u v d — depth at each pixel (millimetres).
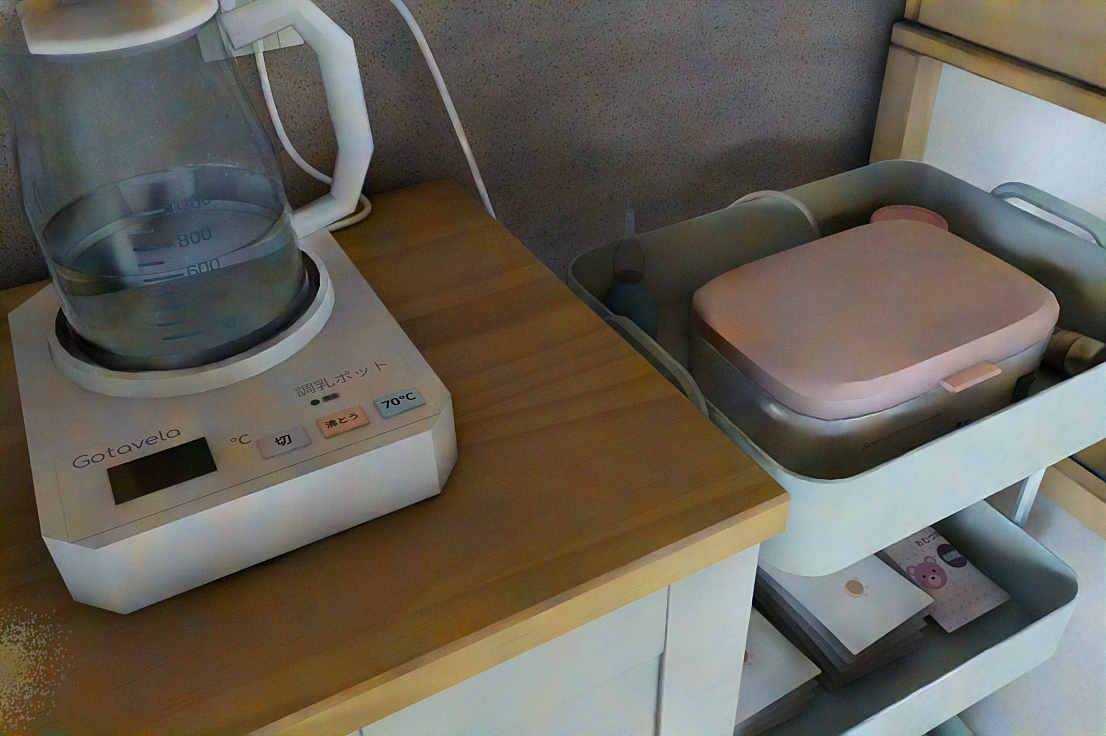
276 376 496
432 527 471
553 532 465
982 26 858
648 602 483
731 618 532
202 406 479
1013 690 1089
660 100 876
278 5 475
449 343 595
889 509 599
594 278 797
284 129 723
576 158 865
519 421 533
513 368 572
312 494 444
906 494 599
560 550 456
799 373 605
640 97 864
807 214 810
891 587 895
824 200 882
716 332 656
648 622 493
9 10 600
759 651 857
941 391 626
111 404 482
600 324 606
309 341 521
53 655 417
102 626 429
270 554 451
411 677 410
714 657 546
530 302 629
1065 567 888
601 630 476
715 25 862
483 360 580
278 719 388
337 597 438
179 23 426
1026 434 636
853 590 892
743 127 941
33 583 450
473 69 772
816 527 580
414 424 462
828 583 898
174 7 433
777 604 933
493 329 606
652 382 557
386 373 495
